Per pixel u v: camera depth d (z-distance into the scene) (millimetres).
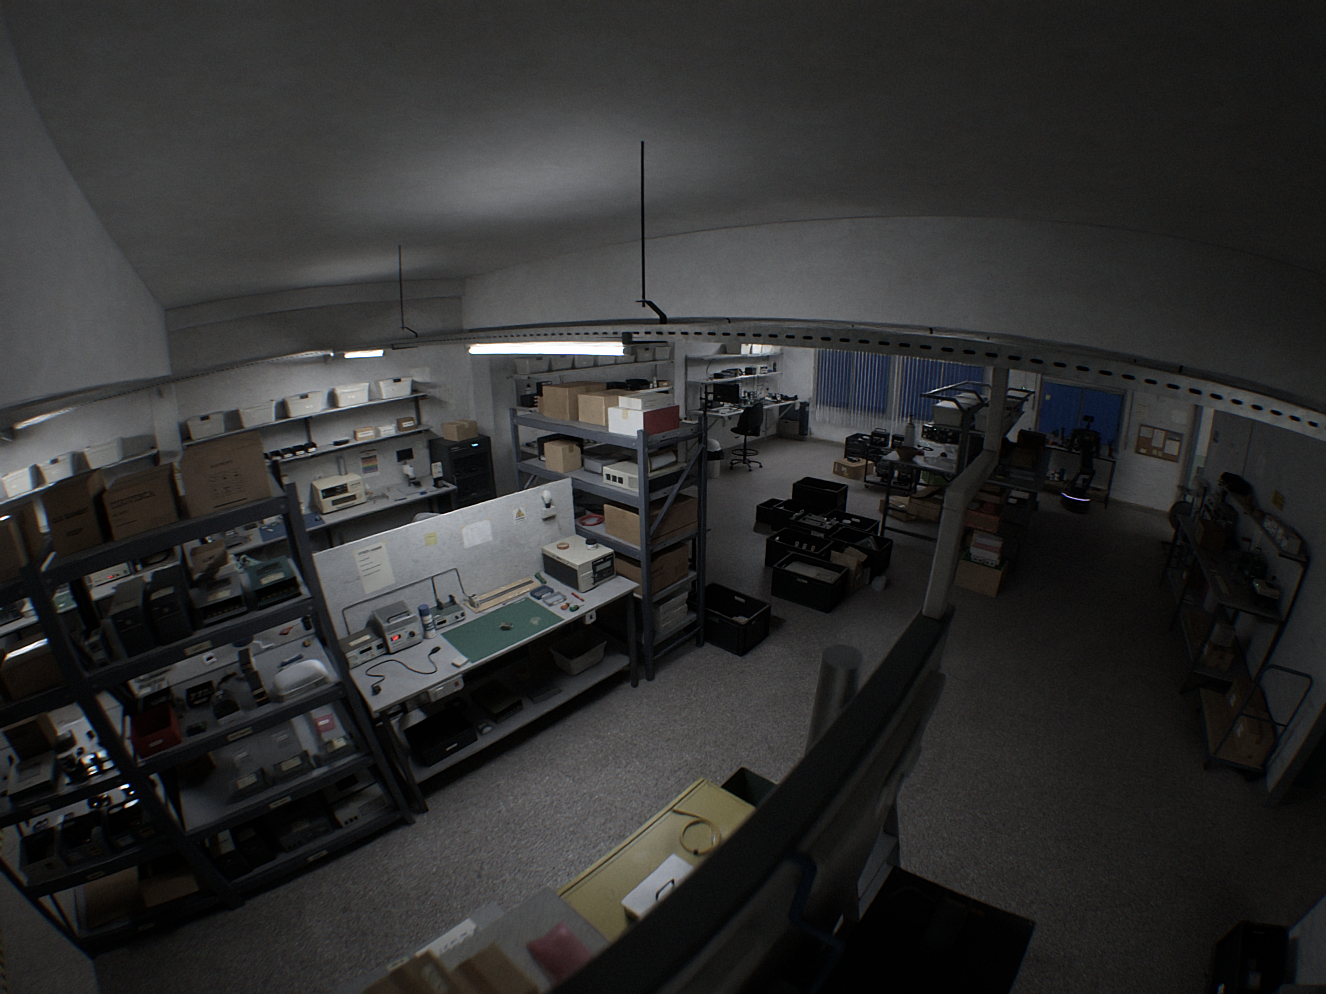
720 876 432
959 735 2954
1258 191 696
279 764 1876
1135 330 1741
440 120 1121
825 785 540
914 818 2384
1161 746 2390
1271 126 397
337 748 2088
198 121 669
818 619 4450
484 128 1237
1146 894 1453
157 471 1436
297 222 1819
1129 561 5097
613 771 2858
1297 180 501
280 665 2035
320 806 2070
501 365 6125
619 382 7438
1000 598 4588
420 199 1908
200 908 1328
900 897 956
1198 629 3114
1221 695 2439
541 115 1196
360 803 2152
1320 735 1245
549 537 3541
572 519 3664
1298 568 1996
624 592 3273
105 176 651
